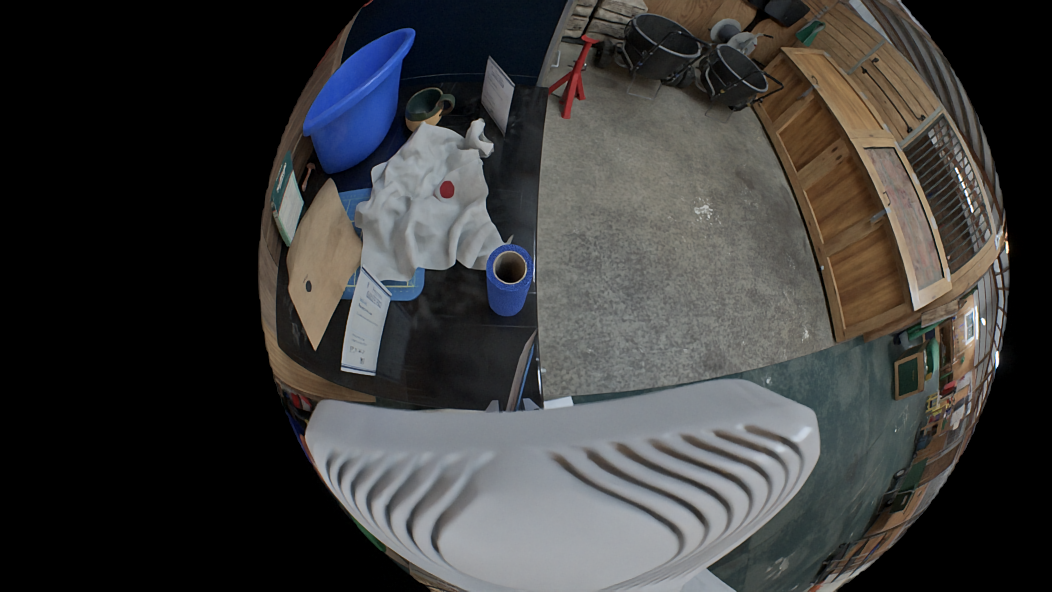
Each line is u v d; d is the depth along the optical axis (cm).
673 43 194.2
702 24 274.3
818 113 211.5
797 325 187.8
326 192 24.4
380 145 34.5
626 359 132.4
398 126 37.2
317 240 22.8
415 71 37.9
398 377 27.0
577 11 177.8
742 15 252.6
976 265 90.6
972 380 241.8
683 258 165.8
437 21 28.7
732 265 179.7
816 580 91.2
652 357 137.7
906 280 139.5
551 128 162.7
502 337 35.2
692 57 171.6
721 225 188.5
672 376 138.1
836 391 185.9
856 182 185.4
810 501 139.8
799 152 239.4
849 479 163.3
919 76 108.6
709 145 218.3
